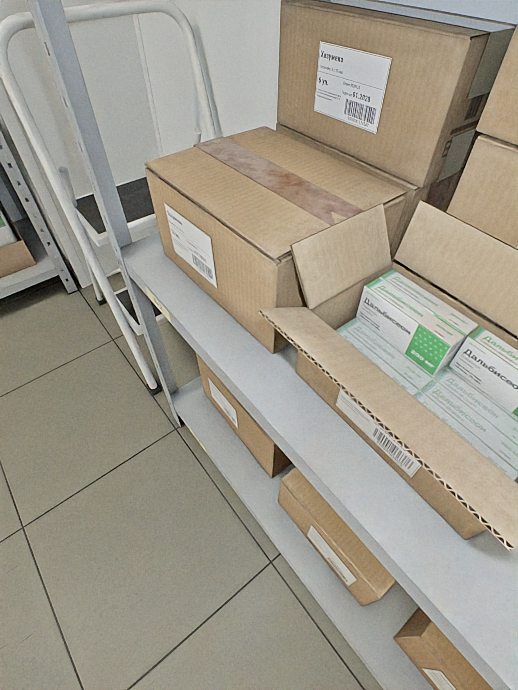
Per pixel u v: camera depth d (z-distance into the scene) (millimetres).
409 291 375
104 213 509
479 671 274
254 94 735
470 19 366
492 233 376
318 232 336
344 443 369
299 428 379
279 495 703
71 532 811
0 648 675
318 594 641
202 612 719
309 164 457
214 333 463
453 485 207
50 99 942
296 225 367
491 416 333
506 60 300
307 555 681
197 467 911
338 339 310
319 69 444
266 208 388
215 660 671
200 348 456
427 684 562
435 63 343
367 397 249
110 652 676
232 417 787
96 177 493
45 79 910
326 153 501
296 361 435
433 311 356
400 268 395
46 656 670
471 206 380
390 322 374
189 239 461
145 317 705
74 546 793
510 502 216
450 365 368
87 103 434
